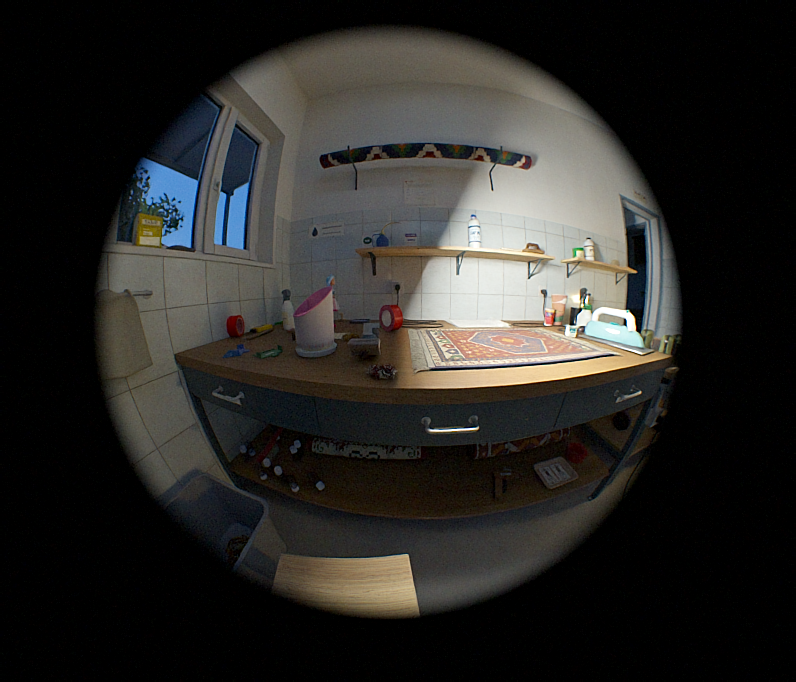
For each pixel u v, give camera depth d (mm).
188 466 385
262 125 724
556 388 308
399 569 191
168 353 412
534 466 556
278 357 498
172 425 376
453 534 469
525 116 808
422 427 365
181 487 318
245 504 385
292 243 1218
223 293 690
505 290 1112
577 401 315
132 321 257
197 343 548
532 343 548
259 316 957
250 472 572
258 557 235
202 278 565
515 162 817
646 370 258
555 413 327
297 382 369
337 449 746
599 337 507
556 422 330
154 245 335
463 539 438
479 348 536
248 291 860
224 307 700
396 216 1115
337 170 1093
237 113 529
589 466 444
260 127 735
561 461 535
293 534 446
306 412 394
